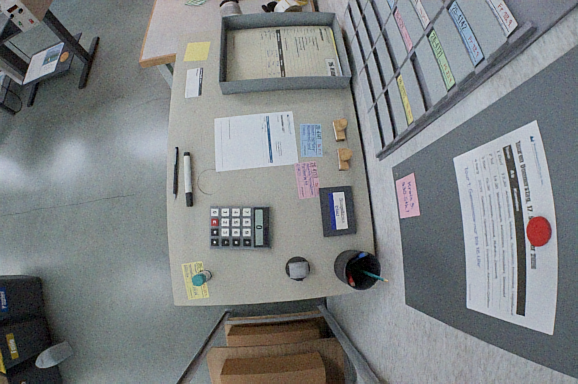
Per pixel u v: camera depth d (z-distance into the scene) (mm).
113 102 1616
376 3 439
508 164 218
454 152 315
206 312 1430
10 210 1411
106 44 1704
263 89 676
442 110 329
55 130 1553
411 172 443
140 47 1707
